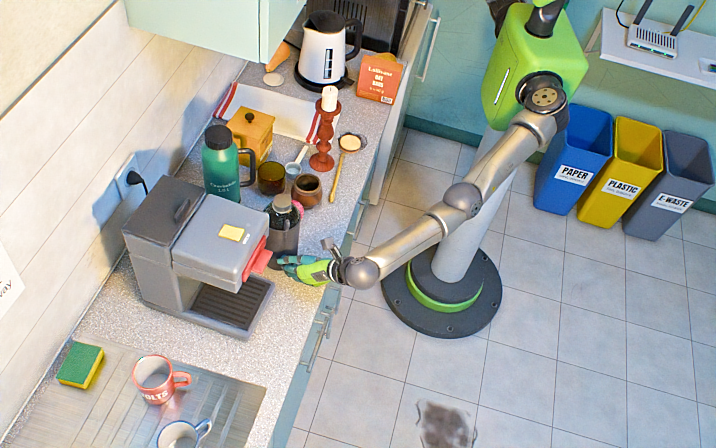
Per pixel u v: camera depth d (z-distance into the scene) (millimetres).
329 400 2300
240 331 1406
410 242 1356
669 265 2948
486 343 2544
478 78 2925
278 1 1171
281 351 1426
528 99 1542
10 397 1215
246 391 1355
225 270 1191
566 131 2735
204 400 1328
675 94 2727
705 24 2455
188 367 1370
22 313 1168
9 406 1221
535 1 1467
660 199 2783
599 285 2814
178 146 1679
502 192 2080
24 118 1005
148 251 1225
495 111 1750
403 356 2454
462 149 3237
